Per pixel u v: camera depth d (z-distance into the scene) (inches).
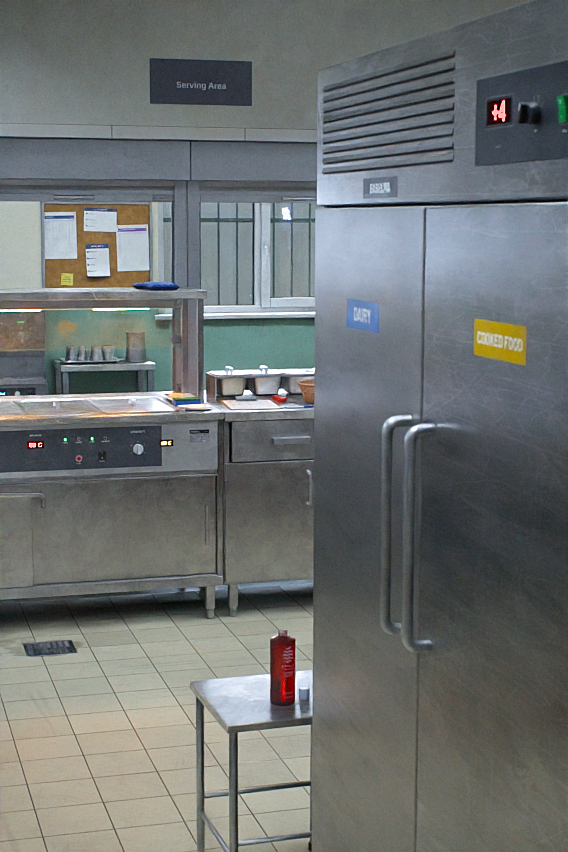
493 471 94.33
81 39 249.54
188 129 256.57
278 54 259.23
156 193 263.63
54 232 370.53
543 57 85.78
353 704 123.61
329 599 129.10
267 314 387.64
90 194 259.72
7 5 245.49
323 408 128.88
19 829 162.17
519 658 91.47
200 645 233.14
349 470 122.52
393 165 110.09
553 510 86.23
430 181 103.41
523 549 90.38
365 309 117.16
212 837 160.28
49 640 235.62
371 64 114.34
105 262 375.07
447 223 100.28
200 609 254.82
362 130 116.91
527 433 89.28
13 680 214.97
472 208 96.10
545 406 86.78
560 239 84.18
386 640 115.11
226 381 262.01
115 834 160.96
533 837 90.36
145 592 266.43
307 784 155.71
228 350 387.59
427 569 106.11
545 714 88.18
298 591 267.46
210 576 246.39
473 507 97.65
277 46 258.99
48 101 249.38
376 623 117.26
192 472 243.85
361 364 118.63
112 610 253.96
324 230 126.85
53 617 249.34
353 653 123.15
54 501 238.54
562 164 83.95
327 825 131.99
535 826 90.04
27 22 246.74
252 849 157.23
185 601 260.27
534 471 88.52
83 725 195.86
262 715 140.80
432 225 102.91
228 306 389.08
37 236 370.09
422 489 106.53
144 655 227.66
